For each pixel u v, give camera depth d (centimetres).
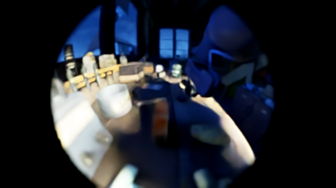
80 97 6.3
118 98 17.5
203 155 10.3
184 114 21.5
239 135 11.8
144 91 36.0
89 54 22.2
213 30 7.5
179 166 9.2
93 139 7.6
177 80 53.4
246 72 89.8
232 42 6.2
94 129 8.3
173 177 7.3
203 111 22.3
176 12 130.6
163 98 27.2
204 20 133.7
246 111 63.0
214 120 18.3
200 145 12.4
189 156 10.6
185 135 15.0
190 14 129.6
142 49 121.9
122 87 24.4
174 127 17.4
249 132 50.2
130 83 46.8
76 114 5.4
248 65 80.9
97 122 9.2
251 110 52.6
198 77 23.5
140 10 72.6
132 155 10.6
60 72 11.4
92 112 8.3
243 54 7.3
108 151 10.1
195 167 8.5
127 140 13.4
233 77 132.0
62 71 12.4
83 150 5.1
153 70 78.0
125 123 17.8
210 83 17.8
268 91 33.0
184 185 5.9
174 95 32.4
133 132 15.5
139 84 45.9
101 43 35.7
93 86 25.3
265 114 31.4
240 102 76.4
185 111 22.7
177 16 138.2
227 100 184.5
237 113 80.7
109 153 9.8
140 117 20.2
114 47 49.5
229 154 8.7
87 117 7.2
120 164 8.5
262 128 31.6
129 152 11.0
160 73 55.9
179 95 32.4
